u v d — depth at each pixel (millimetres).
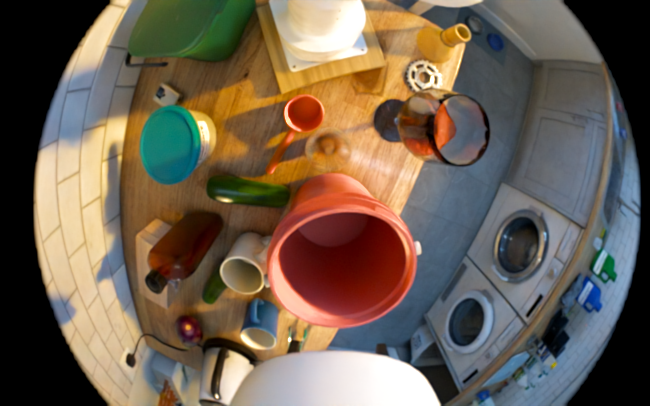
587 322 648
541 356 825
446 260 1654
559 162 937
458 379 1140
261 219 451
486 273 1365
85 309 234
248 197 389
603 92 454
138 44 168
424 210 1494
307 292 336
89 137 227
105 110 250
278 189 399
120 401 225
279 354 597
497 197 1473
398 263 316
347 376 59
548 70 977
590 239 636
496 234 1342
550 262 882
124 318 437
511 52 1138
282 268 311
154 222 412
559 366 700
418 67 377
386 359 73
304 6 174
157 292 247
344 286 371
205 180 414
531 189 1147
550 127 1020
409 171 444
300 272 364
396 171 442
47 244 119
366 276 372
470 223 1567
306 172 428
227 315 531
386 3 326
